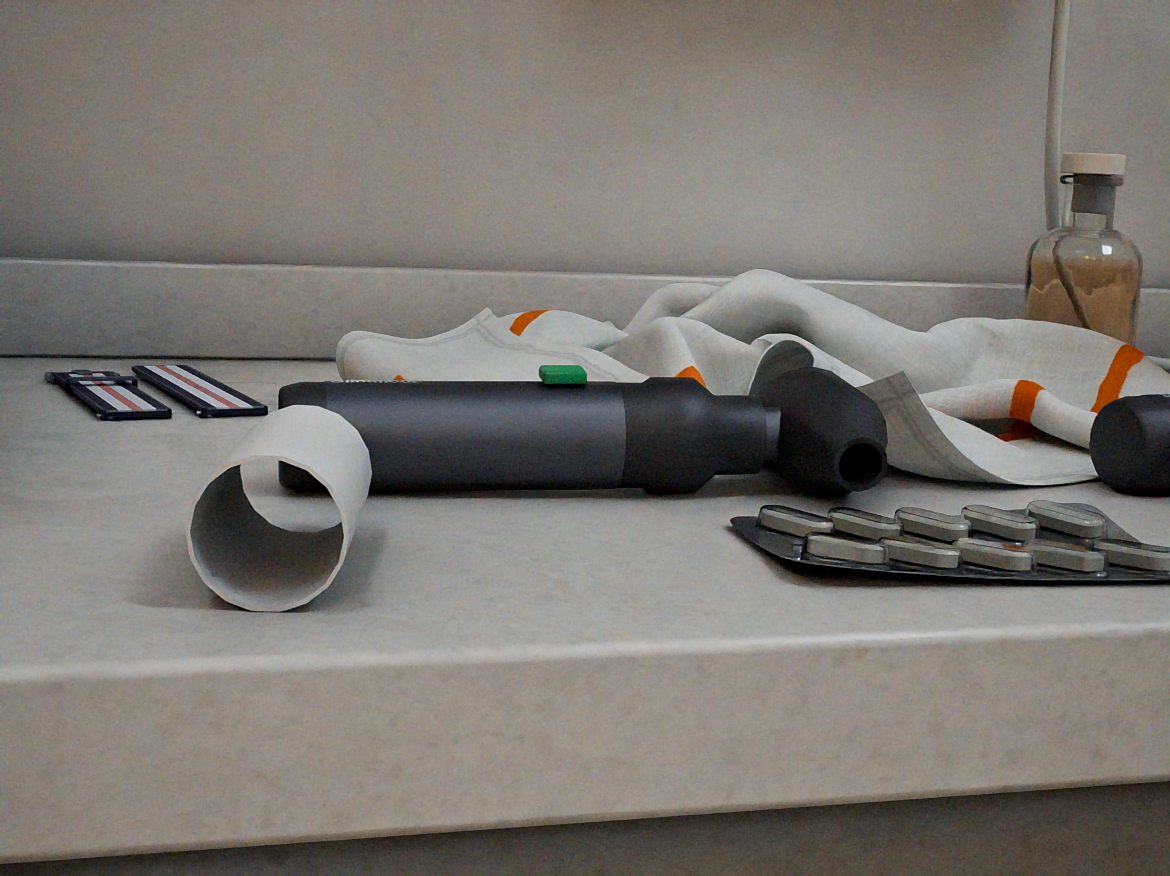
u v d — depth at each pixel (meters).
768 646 0.323
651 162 0.758
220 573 0.331
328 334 0.714
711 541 0.403
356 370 0.606
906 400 0.476
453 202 0.736
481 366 0.563
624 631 0.322
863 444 0.479
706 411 0.446
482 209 0.740
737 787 0.325
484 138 0.735
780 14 0.763
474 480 0.439
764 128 0.770
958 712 0.337
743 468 0.457
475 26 0.725
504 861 0.342
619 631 0.322
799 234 0.784
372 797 0.305
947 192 0.802
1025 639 0.338
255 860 0.327
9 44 0.674
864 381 0.497
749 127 0.768
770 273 0.616
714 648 0.319
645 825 0.349
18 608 0.319
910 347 0.615
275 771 0.299
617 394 0.446
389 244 0.731
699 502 0.449
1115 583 0.379
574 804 0.316
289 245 0.719
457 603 0.337
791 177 0.778
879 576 0.376
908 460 0.489
